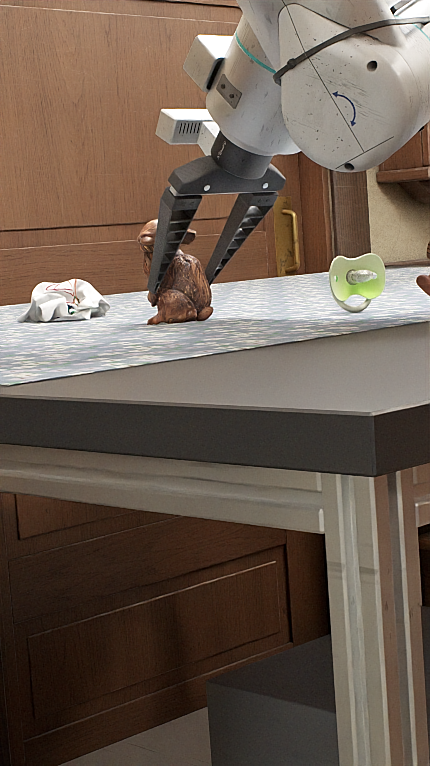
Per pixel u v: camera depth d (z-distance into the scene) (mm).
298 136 1055
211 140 1283
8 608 2413
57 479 800
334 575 658
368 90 1015
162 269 1327
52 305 1521
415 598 659
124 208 2578
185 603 2708
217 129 1290
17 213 2411
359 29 1013
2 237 2395
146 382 819
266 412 662
